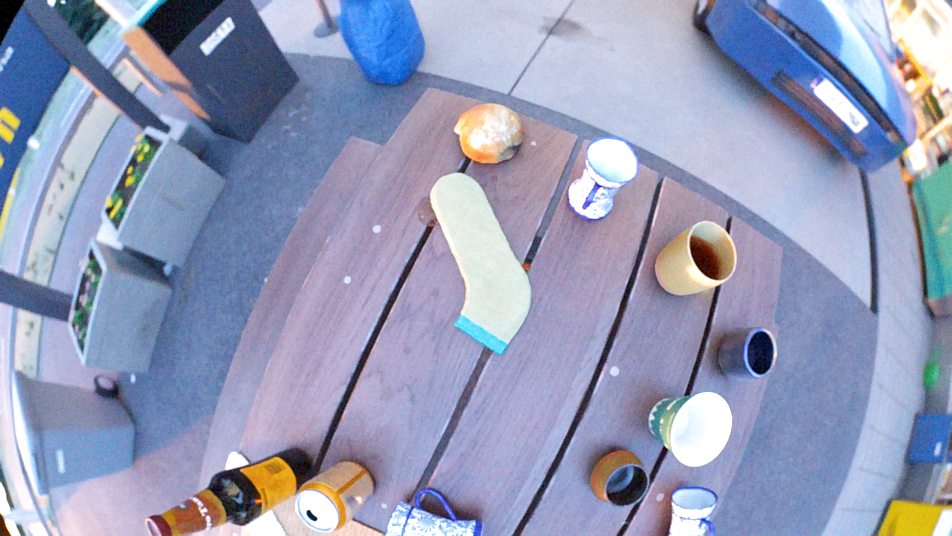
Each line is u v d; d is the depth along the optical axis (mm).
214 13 742
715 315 426
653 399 401
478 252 446
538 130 500
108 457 732
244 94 1176
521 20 1540
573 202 453
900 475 734
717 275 376
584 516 364
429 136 500
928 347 969
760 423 1017
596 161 408
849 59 681
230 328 1147
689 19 1619
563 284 440
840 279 1154
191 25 856
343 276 447
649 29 1550
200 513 169
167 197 990
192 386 1081
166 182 954
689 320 425
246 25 940
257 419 397
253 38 1025
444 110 512
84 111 869
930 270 978
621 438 390
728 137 1344
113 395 974
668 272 395
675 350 416
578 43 1487
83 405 685
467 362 418
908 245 1203
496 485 379
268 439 390
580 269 445
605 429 394
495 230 453
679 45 1521
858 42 610
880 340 1049
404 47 1226
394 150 495
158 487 927
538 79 1410
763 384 663
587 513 365
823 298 1134
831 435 957
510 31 1511
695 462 298
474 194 465
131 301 922
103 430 730
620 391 405
